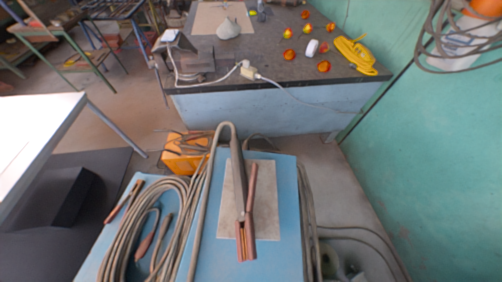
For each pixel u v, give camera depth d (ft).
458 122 2.803
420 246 3.593
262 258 1.071
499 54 2.315
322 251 3.995
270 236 1.029
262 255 1.081
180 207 2.201
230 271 1.028
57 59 9.774
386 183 4.294
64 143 6.079
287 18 5.927
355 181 5.331
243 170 1.211
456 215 2.938
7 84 8.215
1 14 7.766
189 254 1.078
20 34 5.561
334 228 4.441
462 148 2.782
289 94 3.714
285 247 1.110
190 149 3.761
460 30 2.247
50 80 8.474
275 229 1.053
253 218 1.091
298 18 5.944
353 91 4.037
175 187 2.300
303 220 1.620
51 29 5.528
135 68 9.292
